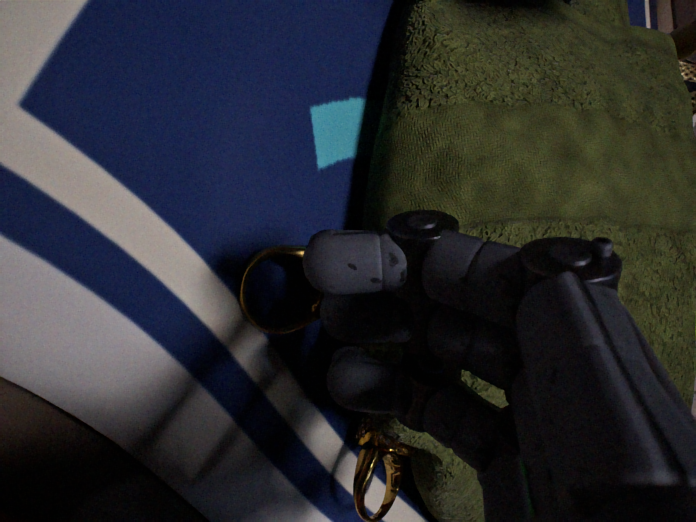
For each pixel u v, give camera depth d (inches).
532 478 2.38
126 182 3.55
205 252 4.06
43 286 3.16
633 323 2.37
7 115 3.00
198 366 4.05
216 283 4.16
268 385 4.64
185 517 4.21
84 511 3.61
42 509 3.40
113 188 3.48
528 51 5.36
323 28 4.80
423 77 4.82
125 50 3.48
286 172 4.63
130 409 3.61
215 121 4.04
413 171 4.69
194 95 3.89
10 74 3.00
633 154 5.49
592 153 5.05
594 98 5.41
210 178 4.05
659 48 7.36
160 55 3.66
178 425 3.92
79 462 3.55
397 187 4.74
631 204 5.24
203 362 4.09
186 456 3.99
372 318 3.41
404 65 4.96
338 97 5.03
